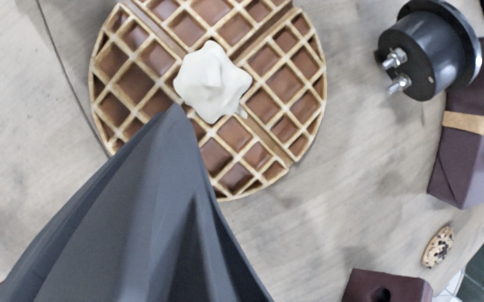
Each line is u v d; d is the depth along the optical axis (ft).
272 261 0.647
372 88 0.568
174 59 0.420
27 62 0.378
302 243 0.651
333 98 0.552
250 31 0.424
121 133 0.423
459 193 0.572
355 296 0.350
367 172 0.634
